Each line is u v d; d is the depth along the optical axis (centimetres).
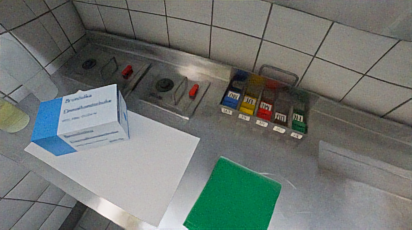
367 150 51.2
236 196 42.8
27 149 46.8
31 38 56.5
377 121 51.3
